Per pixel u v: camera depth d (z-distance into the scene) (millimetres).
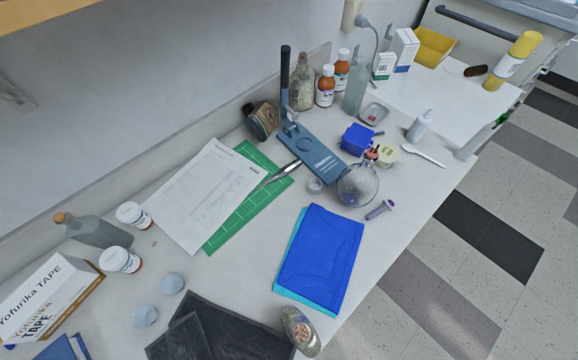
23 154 443
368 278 543
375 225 605
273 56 718
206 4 497
